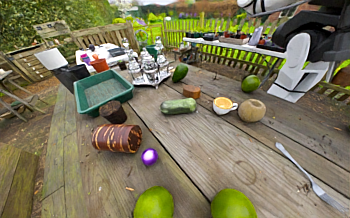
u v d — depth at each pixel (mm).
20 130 1385
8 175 700
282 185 192
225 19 12812
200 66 2627
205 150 260
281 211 164
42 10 2836
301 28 369
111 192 205
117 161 252
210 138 284
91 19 5137
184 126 320
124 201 193
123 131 226
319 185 182
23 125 1467
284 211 163
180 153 259
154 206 135
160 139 292
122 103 426
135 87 516
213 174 219
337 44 192
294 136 267
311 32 324
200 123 324
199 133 298
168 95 446
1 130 1415
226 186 201
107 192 205
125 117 347
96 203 191
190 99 333
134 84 490
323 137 255
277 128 290
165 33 3435
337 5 236
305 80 425
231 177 212
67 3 3435
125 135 220
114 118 306
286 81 436
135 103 420
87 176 228
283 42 441
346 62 2500
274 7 261
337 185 176
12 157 801
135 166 242
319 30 314
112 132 226
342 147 228
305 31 343
